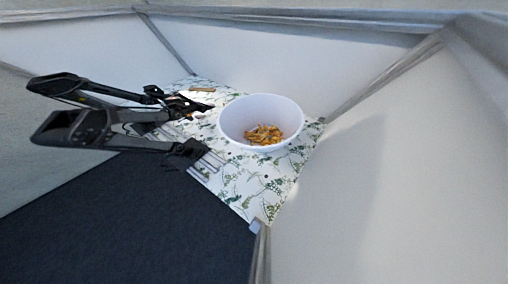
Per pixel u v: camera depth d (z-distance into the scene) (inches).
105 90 18.02
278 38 16.74
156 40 32.95
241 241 31.89
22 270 29.09
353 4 12.17
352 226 6.04
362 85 16.59
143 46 31.67
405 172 5.55
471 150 4.13
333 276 5.26
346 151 11.68
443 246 3.34
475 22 6.24
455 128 4.98
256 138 23.98
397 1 10.63
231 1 18.72
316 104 25.33
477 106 4.83
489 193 3.27
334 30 12.80
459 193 3.73
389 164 6.57
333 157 13.32
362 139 10.62
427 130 5.98
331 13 10.91
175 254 30.48
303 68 19.03
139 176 43.91
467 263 2.89
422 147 5.64
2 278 28.30
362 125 12.39
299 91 24.41
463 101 5.42
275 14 13.51
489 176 3.45
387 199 5.45
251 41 19.51
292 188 18.73
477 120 4.53
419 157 5.46
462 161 4.14
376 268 4.23
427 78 8.54
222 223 34.47
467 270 2.83
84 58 25.72
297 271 7.15
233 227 33.84
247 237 32.40
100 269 28.99
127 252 30.86
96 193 40.31
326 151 16.54
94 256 30.47
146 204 37.94
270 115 22.24
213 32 22.03
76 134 8.60
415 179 5.01
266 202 17.79
